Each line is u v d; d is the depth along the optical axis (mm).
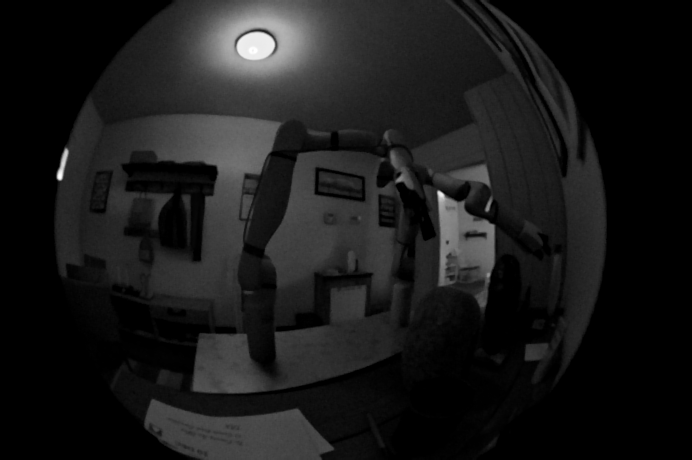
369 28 852
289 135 501
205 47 828
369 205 2694
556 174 424
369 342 675
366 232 2636
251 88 1534
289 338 696
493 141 785
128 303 1213
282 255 2135
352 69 1344
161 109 1412
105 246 1114
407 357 246
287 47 1064
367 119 2147
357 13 710
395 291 846
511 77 507
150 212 1444
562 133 154
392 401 218
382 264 2717
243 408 181
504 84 585
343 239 2477
